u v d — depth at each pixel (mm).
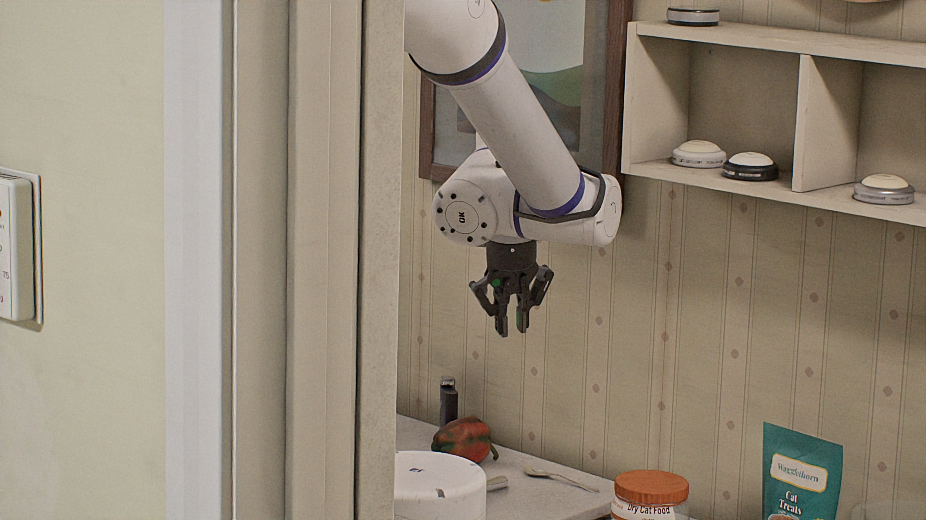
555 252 3150
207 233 1465
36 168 1625
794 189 2654
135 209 1541
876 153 2713
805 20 2769
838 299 2795
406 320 3407
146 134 1518
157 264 1532
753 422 2928
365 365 1586
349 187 1538
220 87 1434
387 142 1557
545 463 3184
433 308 3357
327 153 1500
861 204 2585
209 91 1440
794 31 2741
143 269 1545
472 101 2380
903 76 2668
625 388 3089
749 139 2855
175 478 1526
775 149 2827
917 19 2648
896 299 2730
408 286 3391
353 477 1604
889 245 2726
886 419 2769
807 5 2763
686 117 2921
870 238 2745
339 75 1510
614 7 2967
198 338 1488
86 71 1560
